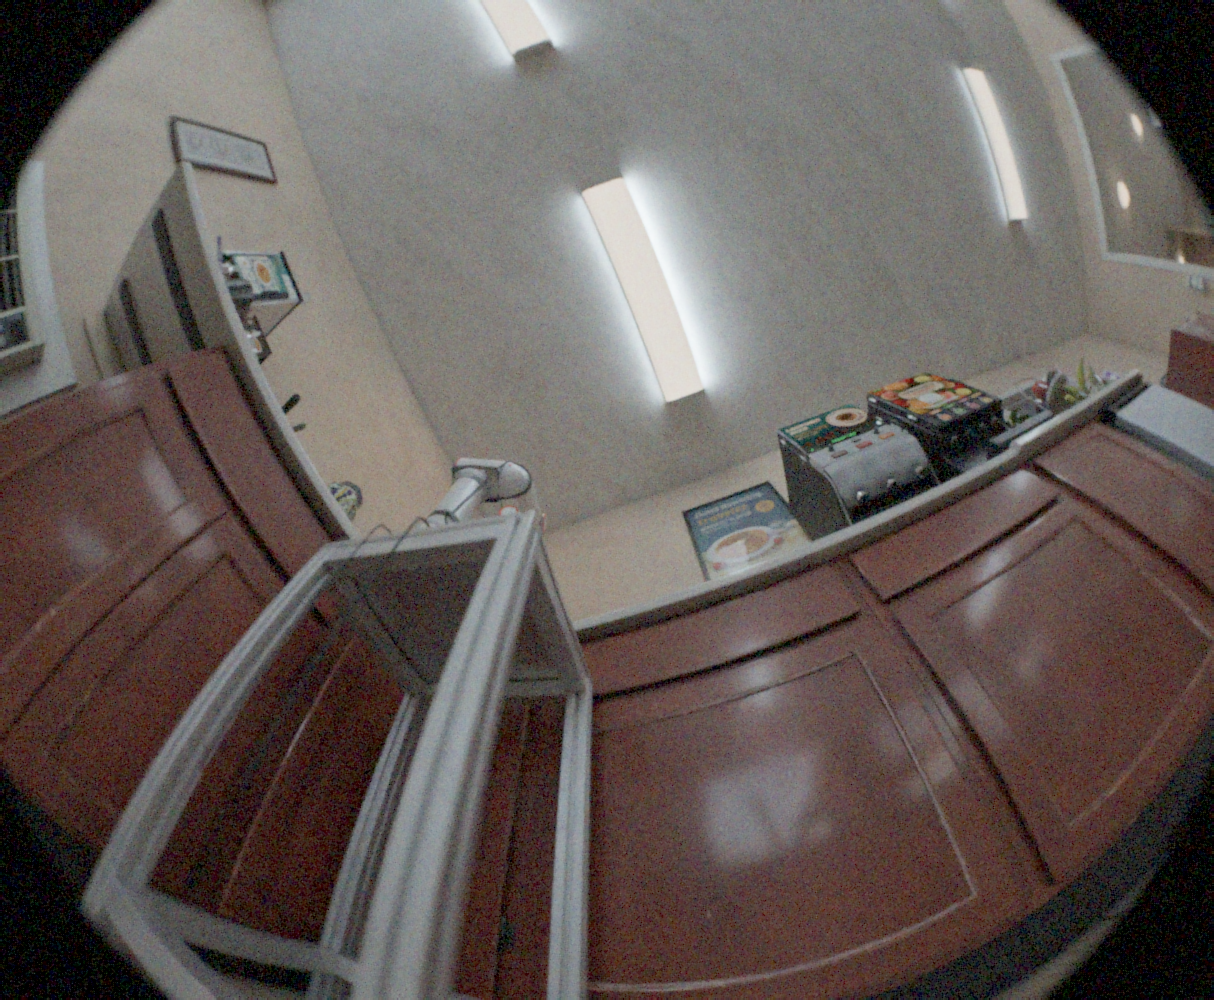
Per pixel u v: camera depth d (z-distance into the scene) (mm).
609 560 2065
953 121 1058
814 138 1372
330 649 593
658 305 1869
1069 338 1672
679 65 1205
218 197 745
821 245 1711
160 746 200
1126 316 1000
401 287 1839
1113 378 533
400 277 1809
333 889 303
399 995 58
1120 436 405
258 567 483
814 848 302
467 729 219
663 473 2432
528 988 222
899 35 770
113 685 171
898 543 653
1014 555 458
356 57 990
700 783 455
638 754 538
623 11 998
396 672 611
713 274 1845
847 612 591
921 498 686
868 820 297
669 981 205
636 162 1540
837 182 1498
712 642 678
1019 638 352
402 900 113
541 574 486
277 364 1132
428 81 1194
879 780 335
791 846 319
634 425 2280
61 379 260
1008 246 1448
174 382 362
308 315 1343
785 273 1815
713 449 2352
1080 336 1608
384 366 1907
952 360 1967
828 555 732
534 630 591
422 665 653
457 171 1527
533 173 1565
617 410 2235
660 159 1528
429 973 77
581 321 1985
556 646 555
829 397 2166
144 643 241
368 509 1506
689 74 1234
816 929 206
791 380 2125
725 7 930
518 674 652
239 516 484
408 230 1675
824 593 652
